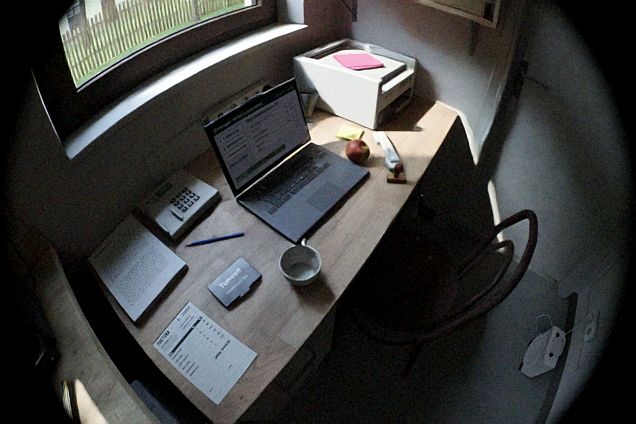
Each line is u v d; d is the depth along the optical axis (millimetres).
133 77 705
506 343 1186
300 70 1029
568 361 923
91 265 666
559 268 1312
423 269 997
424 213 1701
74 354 365
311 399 1094
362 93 936
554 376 972
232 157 747
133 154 721
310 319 605
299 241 725
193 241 731
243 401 483
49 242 540
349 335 1292
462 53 955
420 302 917
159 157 794
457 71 1028
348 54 1072
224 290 631
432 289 945
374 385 1129
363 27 1140
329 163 888
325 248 720
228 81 901
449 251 1572
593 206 953
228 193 838
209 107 892
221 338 570
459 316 1319
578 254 1158
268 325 595
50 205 516
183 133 833
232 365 532
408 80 1066
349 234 745
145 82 743
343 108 1033
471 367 1134
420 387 1104
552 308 1265
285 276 607
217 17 845
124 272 639
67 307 429
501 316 1290
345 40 1159
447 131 1046
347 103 1006
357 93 949
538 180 1144
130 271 642
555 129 928
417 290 946
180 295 631
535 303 1307
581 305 1089
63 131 567
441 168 1421
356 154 868
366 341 1270
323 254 709
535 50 774
